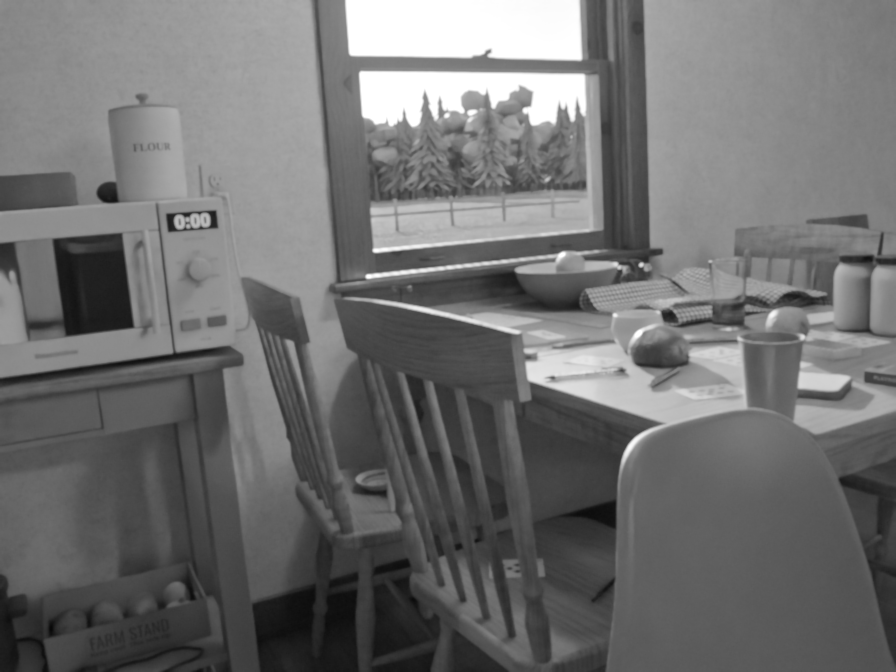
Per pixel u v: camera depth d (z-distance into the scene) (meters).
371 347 1.173
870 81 2.782
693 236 2.491
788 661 0.874
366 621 1.558
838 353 1.318
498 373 0.925
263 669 1.878
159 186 1.469
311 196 1.923
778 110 2.591
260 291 1.479
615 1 2.270
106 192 1.546
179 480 1.867
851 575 0.863
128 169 1.456
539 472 2.338
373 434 2.080
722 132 2.491
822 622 0.874
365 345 1.196
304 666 1.881
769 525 0.842
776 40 2.549
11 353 1.303
